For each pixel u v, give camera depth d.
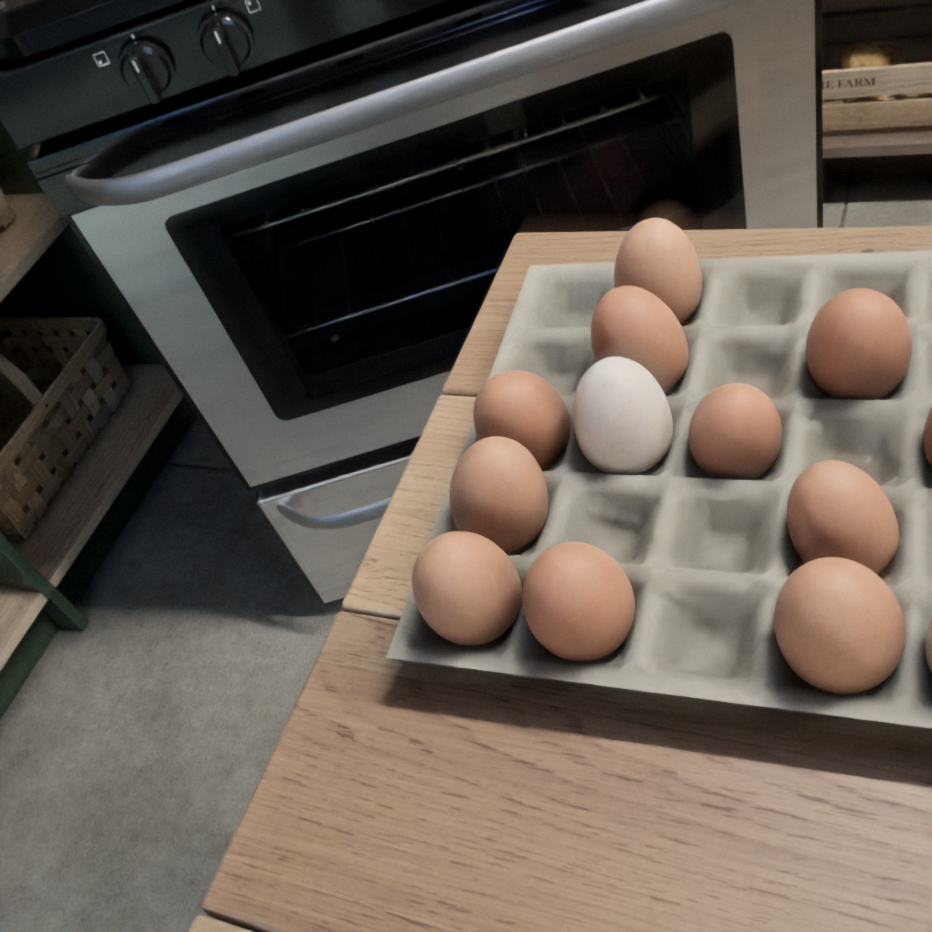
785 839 0.345
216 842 1.319
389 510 0.496
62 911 1.315
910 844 0.333
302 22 0.885
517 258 0.601
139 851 1.341
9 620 1.530
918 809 0.339
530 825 0.373
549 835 0.368
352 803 0.398
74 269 1.720
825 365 0.424
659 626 0.390
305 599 1.548
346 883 0.377
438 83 0.881
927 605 0.362
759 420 0.404
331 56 0.909
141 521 1.767
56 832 1.396
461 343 1.232
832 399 0.431
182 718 1.465
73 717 1.521
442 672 0.426
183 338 1.108
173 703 1.487
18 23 0.859
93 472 1.708
